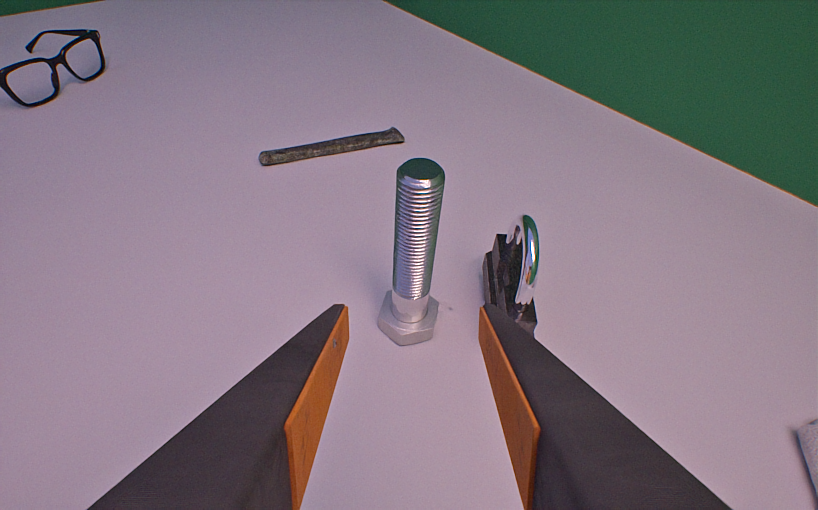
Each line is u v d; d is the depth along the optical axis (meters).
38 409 0.275
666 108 0.524
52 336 0.310
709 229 0.420
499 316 0.136
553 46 0.601
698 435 0.282
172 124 0.504
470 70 0.637
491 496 0.252
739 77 0.456
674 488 0.063
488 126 0.532
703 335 0.336
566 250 0.392
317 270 0.363
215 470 0.067
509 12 0.630
